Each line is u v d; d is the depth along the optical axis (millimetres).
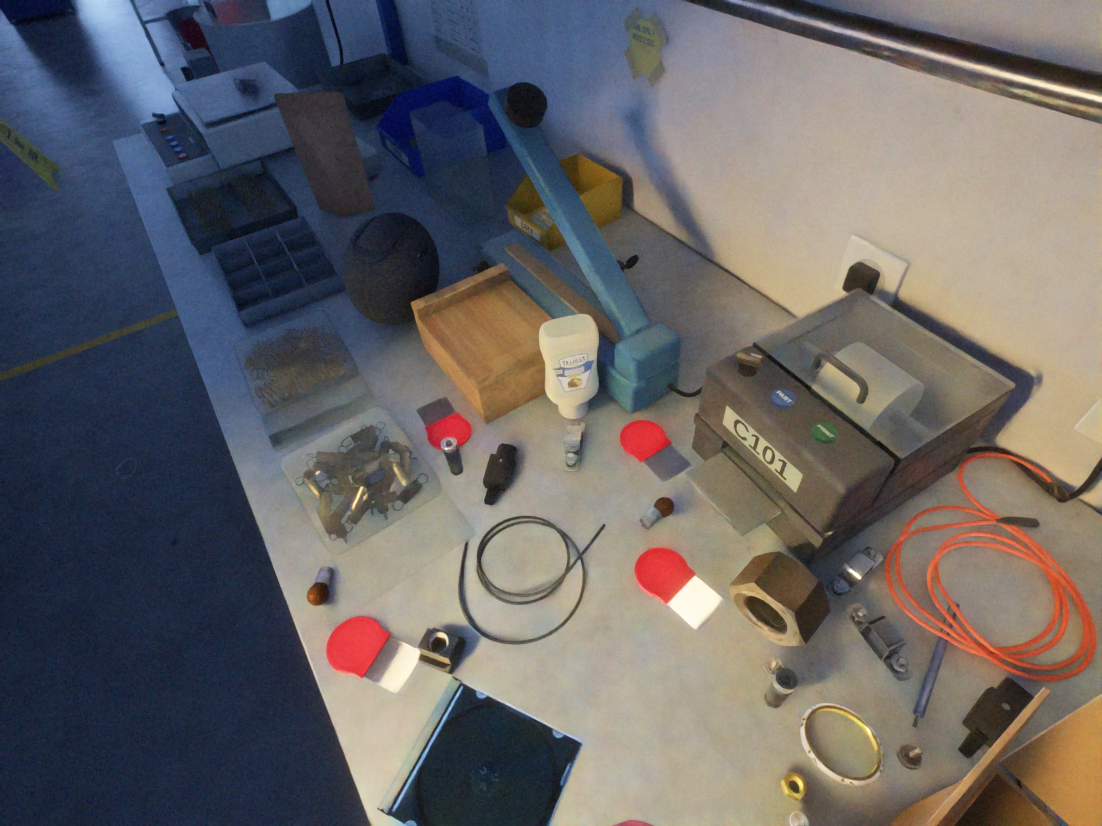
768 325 924
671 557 673
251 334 991
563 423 821
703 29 850
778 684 529
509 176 1288
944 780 522
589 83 1120
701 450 747
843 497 555
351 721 585
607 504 731
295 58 1818
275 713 1361
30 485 1850
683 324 938
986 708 540
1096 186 562
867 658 593
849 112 726
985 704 542
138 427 1985
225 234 1161
